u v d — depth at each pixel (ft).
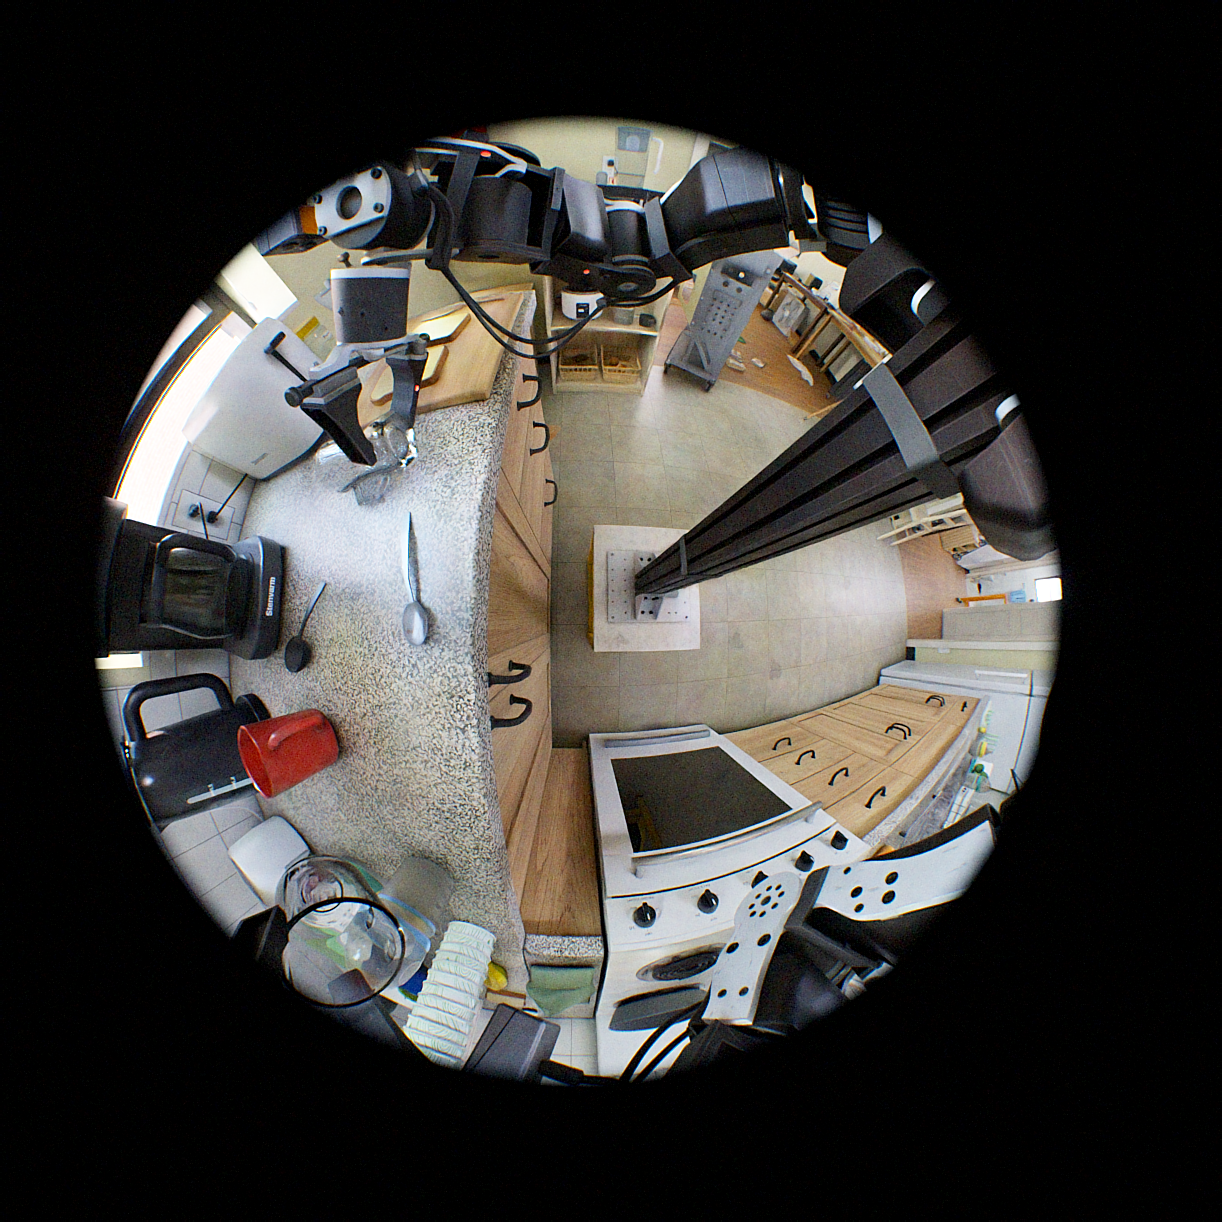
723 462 3.876
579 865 1.157
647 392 4.047
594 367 3.421
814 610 3.595
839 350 3.214
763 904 0.201
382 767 0.568
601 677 3.511
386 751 0.575
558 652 3.547
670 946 0.440
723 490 3.811
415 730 0.585
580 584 3.642
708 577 1.052
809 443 0.314
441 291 1.732
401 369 0.433
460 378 0.651
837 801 1.076
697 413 4.001
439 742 0.582
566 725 3.439
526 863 1.105
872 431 0.171
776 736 2.618
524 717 0.965
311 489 0.672
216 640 0.422
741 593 3.628
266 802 0.499
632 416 3.964
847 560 3.704
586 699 3.479
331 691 0.591
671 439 3.913
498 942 0.463
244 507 0.658
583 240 0.197
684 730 3.137
